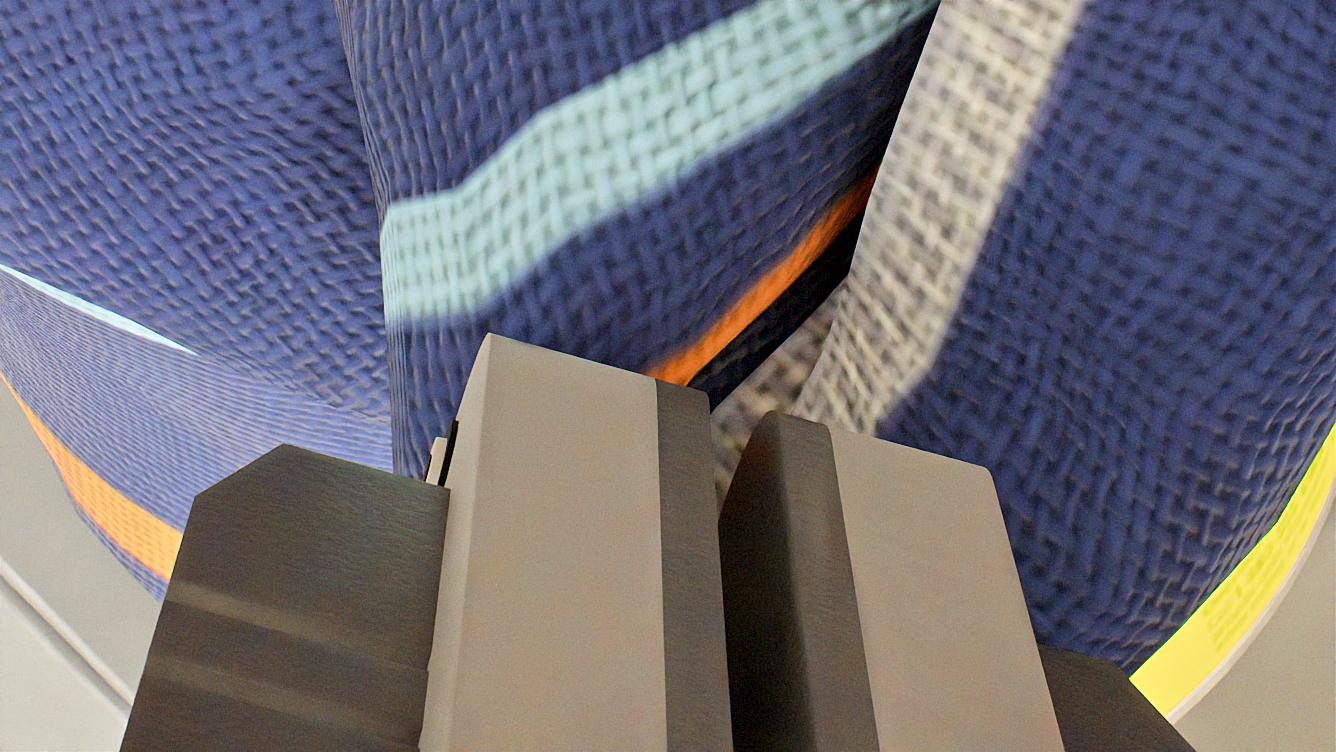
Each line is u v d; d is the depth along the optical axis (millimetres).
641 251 98
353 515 88
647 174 97
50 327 147
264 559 84
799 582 83
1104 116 94
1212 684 200
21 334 155
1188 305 95
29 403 165
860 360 101
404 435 102
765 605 86
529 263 98
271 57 114
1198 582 99
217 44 114
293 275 119
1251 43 94
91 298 121
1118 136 94
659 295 98
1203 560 99
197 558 83
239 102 115
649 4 96
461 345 100
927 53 95
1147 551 98
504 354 92
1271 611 201
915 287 99
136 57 115
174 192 117
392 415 104
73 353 149
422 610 84
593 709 73
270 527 86
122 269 120
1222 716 237
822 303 104
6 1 115
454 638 76
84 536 384
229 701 76
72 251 120
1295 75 94
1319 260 95
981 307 98
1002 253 96
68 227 119
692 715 74
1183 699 198
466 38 99
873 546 86
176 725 74
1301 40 94
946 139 96
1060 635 100
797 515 87
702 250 98
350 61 106
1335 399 98
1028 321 97
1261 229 95
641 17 96
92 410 157
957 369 99
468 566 78
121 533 168
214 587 81
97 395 154
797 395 105
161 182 117
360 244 119
